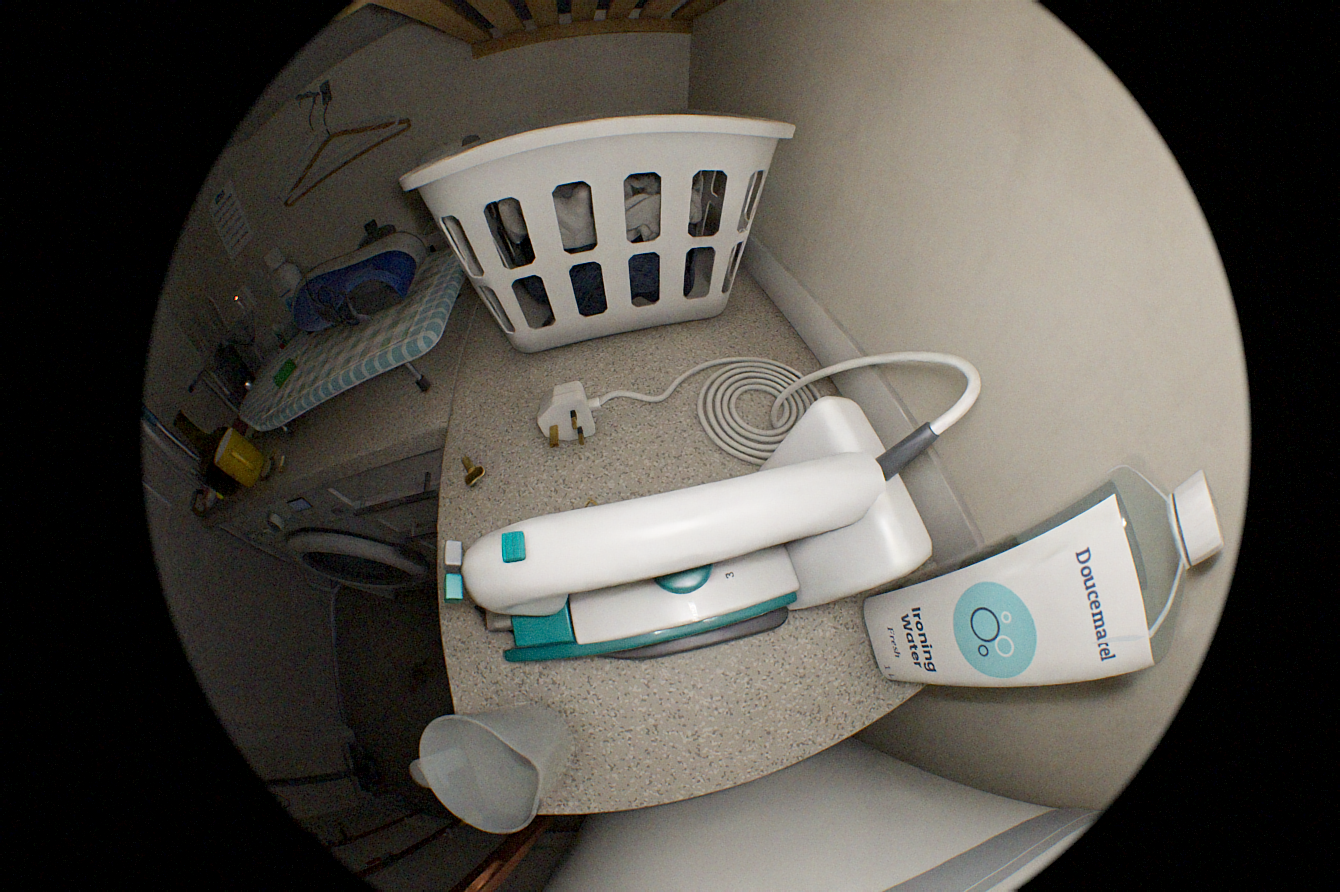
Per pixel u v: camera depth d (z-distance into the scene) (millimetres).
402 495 402
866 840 69
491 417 310
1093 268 71
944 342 207
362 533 472
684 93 461
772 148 221
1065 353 109
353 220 377
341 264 224
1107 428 87
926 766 221
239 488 195
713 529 110
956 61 69
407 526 496
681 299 359
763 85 265
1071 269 86
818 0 108
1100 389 88
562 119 421
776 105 268
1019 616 81
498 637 197
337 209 326
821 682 191
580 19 237
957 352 197
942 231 170
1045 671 59
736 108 344
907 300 231
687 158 206
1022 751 99
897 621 169
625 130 163
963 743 176
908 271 218
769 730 171
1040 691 110
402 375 343
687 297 428
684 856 90
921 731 248
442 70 226
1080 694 71
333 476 273
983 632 100
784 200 346
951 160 130
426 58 180
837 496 122
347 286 228
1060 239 85
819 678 193
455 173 148
